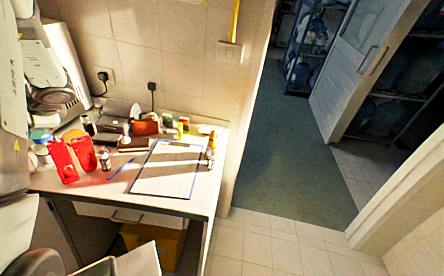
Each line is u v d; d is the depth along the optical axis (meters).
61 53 0.963
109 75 1.118
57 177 0.822
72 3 0.964
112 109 1.021
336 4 3.391
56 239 1.017
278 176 2.186
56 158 0.729
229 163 1.380
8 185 0.200
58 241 1.026
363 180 2.325
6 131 0.211
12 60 0.240
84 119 0.955
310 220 1.839
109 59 1.078
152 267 0.596
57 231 0.977
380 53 2.091
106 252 1.409
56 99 0.520
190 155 0.988
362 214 1.625
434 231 1.365
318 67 3.739
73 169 0.805
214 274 1.428
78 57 1.096
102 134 0.983
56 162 0.737
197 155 0.994
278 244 1.636
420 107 2.517
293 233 1.723
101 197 0.775
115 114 1.024
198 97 1.130
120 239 1.526
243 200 1.893
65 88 0.506
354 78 2.406
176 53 1.014
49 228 0.967
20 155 0.231
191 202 0.797
